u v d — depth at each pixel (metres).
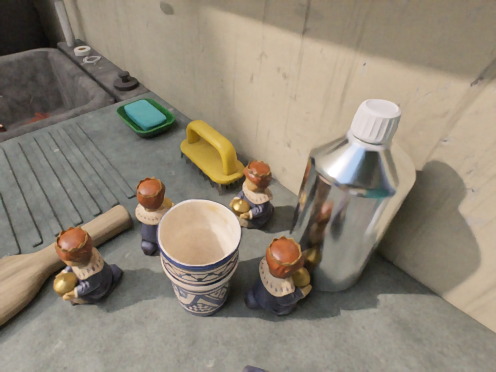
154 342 0.324
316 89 0.374
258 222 0.414
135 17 0.673
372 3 0.288
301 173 0.454
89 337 0.330
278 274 0.290
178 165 0.537
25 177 0.527
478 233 0.303
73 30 1.095
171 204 0.413
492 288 0.320
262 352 0.313
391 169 0.250
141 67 0.756
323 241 0.303
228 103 0.527
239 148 0.556
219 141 0.454
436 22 0.261
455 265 0.332
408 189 0.254
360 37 0.308
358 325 0.330
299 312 0.342
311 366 0.304
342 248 0.297
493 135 0.265
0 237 0.434
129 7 0.677
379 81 0.310
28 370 0.313
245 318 0.338
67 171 0.528
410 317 0.338
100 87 0.777
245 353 0.313
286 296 0.306
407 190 0.254
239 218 0.422
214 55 0.505
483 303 0.333
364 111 0.244
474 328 0.336
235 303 0.351
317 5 0.330
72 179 0.512
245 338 0.323
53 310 0.353
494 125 0.262
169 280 0.375
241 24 0.429
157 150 0.572
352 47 0.318
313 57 0.359
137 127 0.623
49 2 1.199
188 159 0.549
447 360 0.315
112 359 0.314
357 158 0.254
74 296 0.327
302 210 0.313
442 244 0.331
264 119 0.470
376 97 0.319
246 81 0.468
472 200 0.293
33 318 0.348
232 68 0.482
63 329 0.337
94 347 0.322
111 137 0.609
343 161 0.259
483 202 0.289
